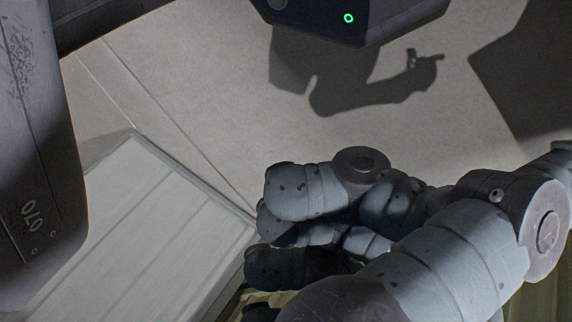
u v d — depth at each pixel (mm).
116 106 1690
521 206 51
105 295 1273
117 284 1320
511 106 922
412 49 970
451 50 921
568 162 61
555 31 757
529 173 61
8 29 104
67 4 317
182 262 1459
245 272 114
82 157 2144
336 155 96
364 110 1146
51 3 300
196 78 1374
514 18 794
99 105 1751
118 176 1568
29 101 124
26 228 144
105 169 1562
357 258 107
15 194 131
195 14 1211
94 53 1559
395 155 1186
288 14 793
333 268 113
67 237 183
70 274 1254
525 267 51
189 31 1263
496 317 62
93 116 1832
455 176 1126
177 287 1392
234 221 1656
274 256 113
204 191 1674
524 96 889
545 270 54
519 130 946
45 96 131
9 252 140
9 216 132
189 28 1256
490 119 973
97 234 1401
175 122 1568
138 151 1678
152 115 1611
